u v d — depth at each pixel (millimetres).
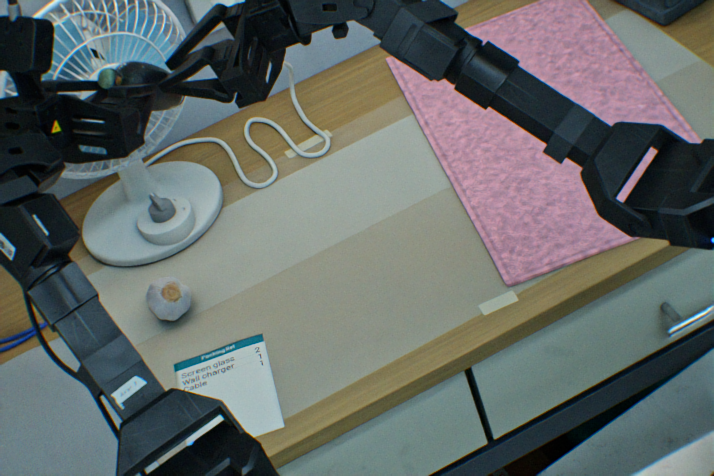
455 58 1157
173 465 1065
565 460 1501
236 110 1883
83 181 1846
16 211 1075
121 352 1087
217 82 1248
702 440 1470
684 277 1522
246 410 1456
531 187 1593
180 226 1667
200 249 1678
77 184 1844
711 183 1129
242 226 1689
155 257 1676
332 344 1495
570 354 1514
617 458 1484
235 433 1068
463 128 1709
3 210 1085
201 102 1854
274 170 1746
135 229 1697
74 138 1197
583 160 1159
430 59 1150
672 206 1102
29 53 1129
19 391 1571
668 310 1521
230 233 1685
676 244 1122
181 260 1672
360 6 1179
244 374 1496
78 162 1209
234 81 1184
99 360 1083
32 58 1128
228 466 1035
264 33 1220
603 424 2096
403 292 1526
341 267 1584
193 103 1850
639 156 1154
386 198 1655
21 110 1163
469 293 1497
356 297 1540
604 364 1546
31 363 1595
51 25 1144
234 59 1201
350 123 1788
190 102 1847
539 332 1475
